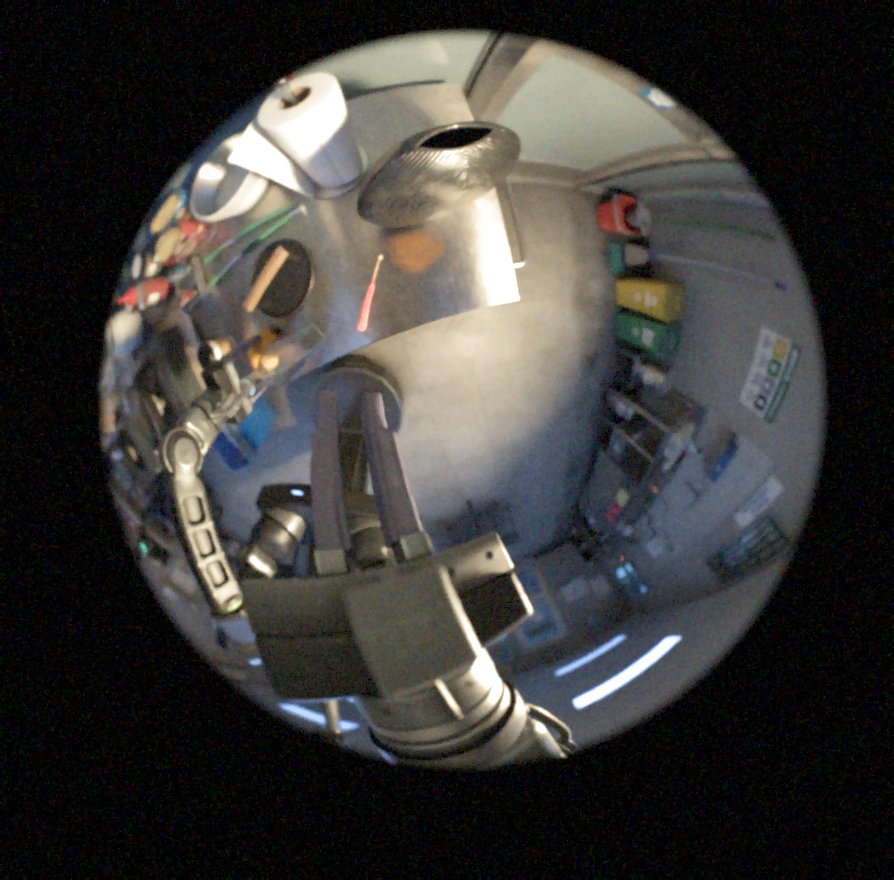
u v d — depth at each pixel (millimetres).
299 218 255
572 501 3151
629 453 1946
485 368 1498
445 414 1600
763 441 524
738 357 712
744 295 499
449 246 378
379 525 527
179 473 96
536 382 1675
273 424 1243
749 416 670
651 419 1354
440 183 179
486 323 1338
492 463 2017
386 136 206
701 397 1174
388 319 424
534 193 941
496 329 1375
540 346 1522
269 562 319
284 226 250
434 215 280
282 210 222
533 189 925
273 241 257
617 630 1953
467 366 1456
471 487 2128
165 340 167
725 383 888
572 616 2802
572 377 1756
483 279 431
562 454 2291
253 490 1457
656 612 1525
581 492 3077
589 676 921
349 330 410
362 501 541
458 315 1269
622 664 790
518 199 954
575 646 2172
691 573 1116
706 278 777
